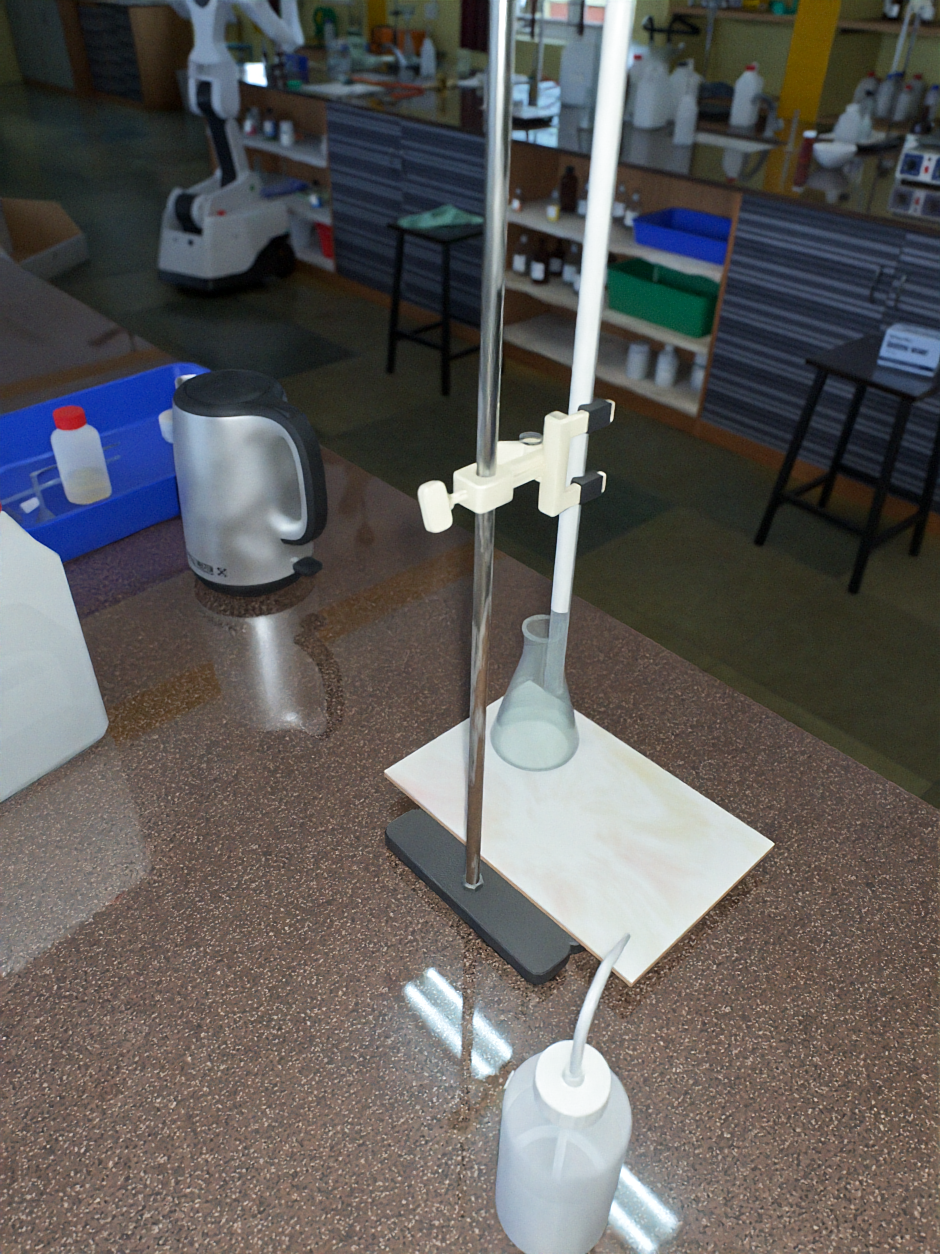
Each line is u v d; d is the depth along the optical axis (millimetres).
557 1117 502
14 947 754
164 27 9115
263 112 5485
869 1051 697
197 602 1138
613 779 875
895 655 2535
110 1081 669
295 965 746
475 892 778
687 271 3340
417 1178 621
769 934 777
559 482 575
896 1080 680
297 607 1134
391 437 3551
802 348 3127
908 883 821
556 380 4026
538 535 3000
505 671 1044
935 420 2893
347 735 957
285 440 1068
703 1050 695
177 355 4176
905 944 771
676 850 809
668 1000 727
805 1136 647
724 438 3512
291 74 5049
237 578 1120
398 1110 656
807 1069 685
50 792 888
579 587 2768
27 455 1414
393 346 3977
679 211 3650
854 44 5091
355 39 5473
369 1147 636
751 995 732
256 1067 679
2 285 2095
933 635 2611
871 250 2831
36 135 8269
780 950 765
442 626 1109
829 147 3358
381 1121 650
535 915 761
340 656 1060
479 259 4097
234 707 988
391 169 4246
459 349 4299
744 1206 611
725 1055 692
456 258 4204
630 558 2901
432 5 6816
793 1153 638
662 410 3679
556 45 6221
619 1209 608
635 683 1032
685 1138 644
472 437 3564
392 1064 682
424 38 6848
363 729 965
